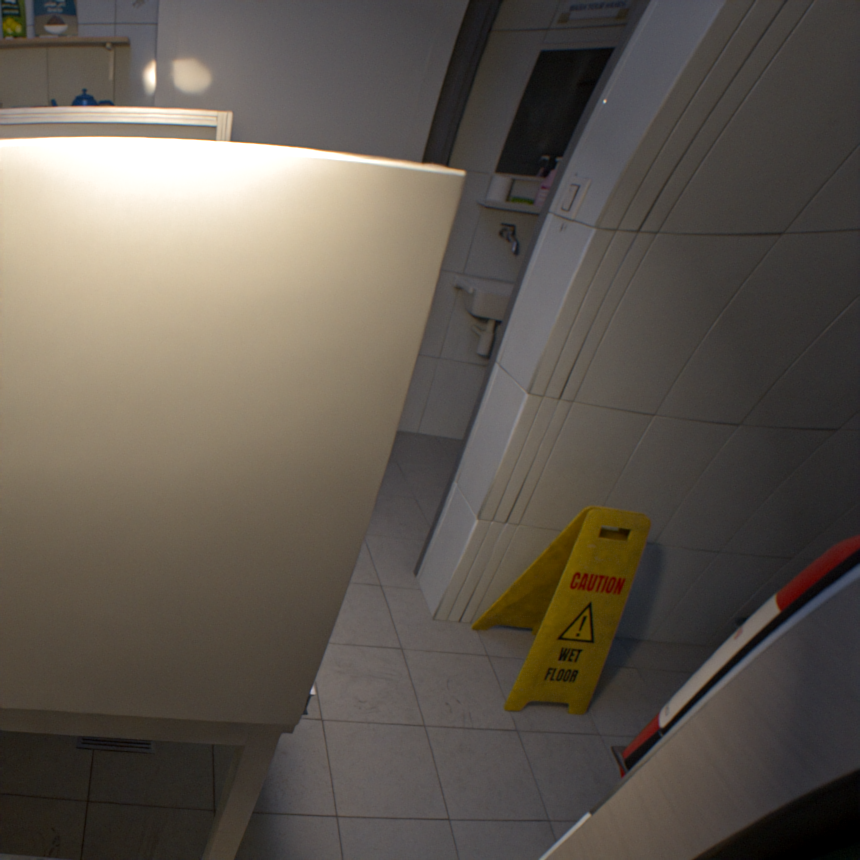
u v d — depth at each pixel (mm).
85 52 1957
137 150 374
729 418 1374
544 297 1322
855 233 1102
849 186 1056
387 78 1784
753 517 1558
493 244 2249
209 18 1743
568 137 1942
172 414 520
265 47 1777
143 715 803
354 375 476
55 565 647
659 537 1654
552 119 1913
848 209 1078
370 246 402
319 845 1479
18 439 549
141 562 635
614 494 1582
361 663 1882
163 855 1473
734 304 1199
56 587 668
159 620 688
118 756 1666
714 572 1710
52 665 752
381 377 474
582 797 1529
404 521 2402
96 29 1902
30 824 1532
